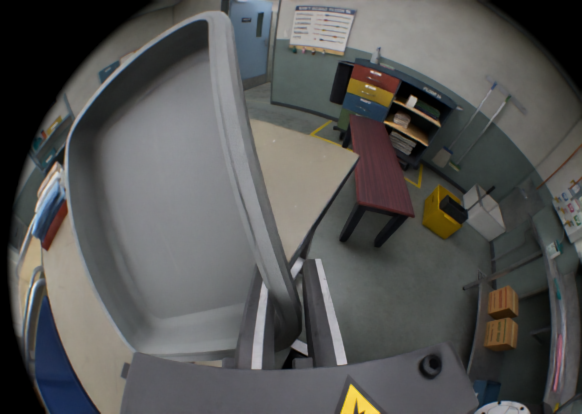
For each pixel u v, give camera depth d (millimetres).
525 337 813
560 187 622
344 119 1562
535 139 742
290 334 82
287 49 1222
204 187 81
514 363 803
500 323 888
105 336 165
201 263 96
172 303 104
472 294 1376
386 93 1137
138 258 88
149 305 102
